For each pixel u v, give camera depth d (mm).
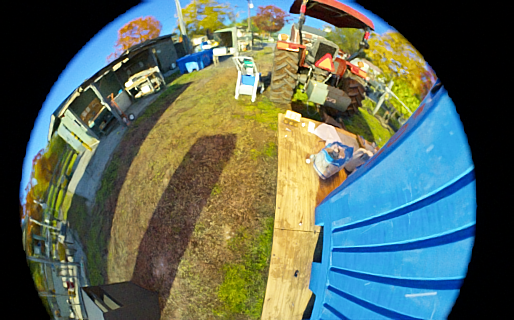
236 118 1930
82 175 1890
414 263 103
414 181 133
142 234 1370
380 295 175
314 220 827
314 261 746
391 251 195
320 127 1109
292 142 1029
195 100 2229
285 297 682
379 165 269
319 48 775
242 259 1291
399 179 188
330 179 920
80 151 2395
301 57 1094
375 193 295
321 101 1246
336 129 1117
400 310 81
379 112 2527
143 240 1341
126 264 1228
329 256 535
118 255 1259
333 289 431
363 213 351
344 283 364
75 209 1519
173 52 3326
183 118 2008
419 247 102
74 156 2542
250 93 1988
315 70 1176
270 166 1621
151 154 1775
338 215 522
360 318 202
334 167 833
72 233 1297
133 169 1676
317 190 892
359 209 377
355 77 925
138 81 1960
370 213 314
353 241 384
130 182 1622
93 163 1958
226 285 1201
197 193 1526
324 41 600
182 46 3537
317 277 604
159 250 1313
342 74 1024
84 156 2254
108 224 1402
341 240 466
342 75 1037
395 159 195
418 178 119
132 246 1313
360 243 342
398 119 2640
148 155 1763
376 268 234
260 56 3900
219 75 2747
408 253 132
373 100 2983
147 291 1056
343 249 451
